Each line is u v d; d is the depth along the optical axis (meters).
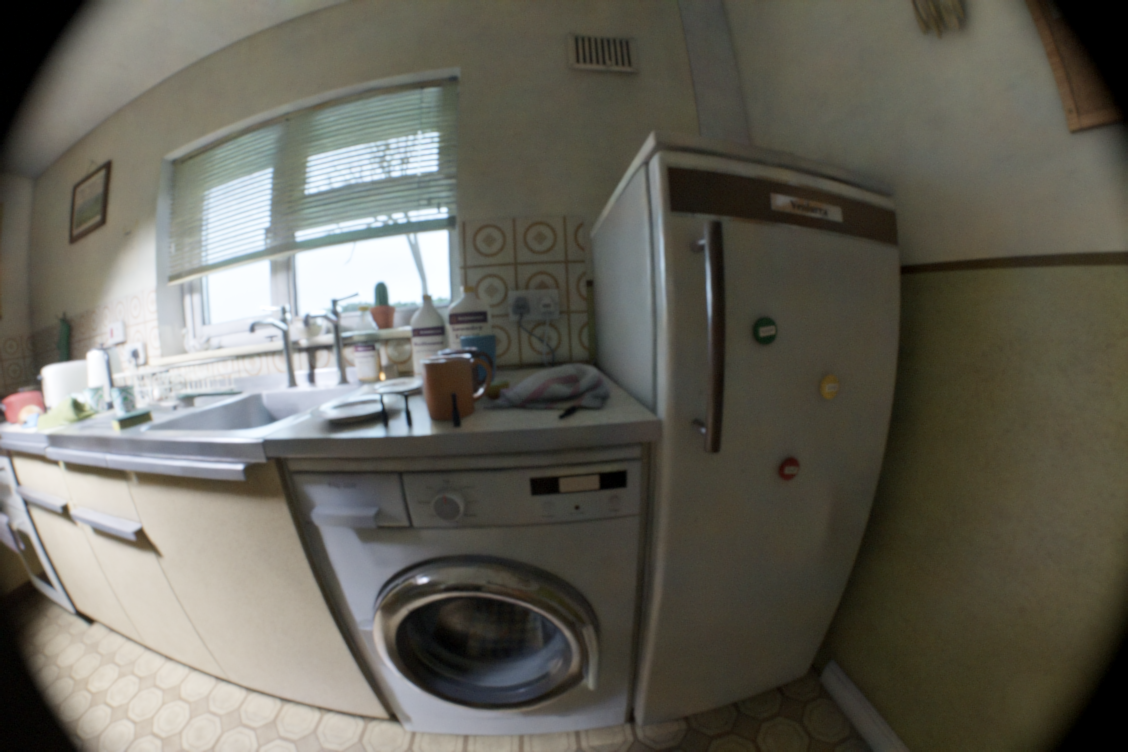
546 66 0.867
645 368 0.530
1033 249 0.246
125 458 0.369
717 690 0.586
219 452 0.403
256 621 0.486
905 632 0.457
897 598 0.503
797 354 0.453
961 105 0.289
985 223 0.321
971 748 0.201
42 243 0.612
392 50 0.798
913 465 0.518
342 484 0.471
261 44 0.704
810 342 0.452
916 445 0.513
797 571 0.534
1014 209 0.262
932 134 0.369
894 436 0.572
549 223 0.959
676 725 0.639
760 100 0.846
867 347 0.466
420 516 0.491
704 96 0.925
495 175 0.923
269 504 0.448
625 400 0.579
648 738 0.613
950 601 0.374
